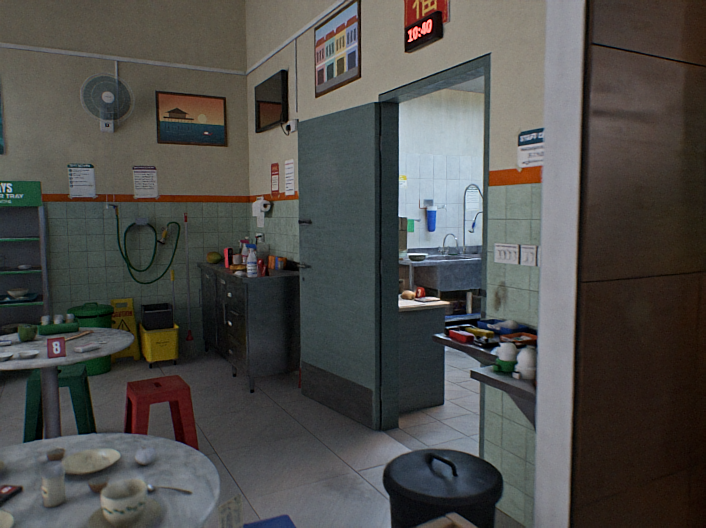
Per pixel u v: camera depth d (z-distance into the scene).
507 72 2.411
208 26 5.409
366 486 2.810
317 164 3.865
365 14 3.467
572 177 1.427
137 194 5.218
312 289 4.014
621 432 1.527
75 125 4.934
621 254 1.470
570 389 1.464
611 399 1.496
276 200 5.035
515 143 2.389
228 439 3.408
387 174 3.401
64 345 2.518
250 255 4.228
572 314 1.447
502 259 2.451
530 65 2.294
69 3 4.842
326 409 3.922
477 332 2.319
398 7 3.137
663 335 1.583
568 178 1.438
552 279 1.501
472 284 6.297
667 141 1.526
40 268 4.599
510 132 2.412
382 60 3.315
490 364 2.434
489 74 2.508
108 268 5.146
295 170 4.602
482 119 7.093
